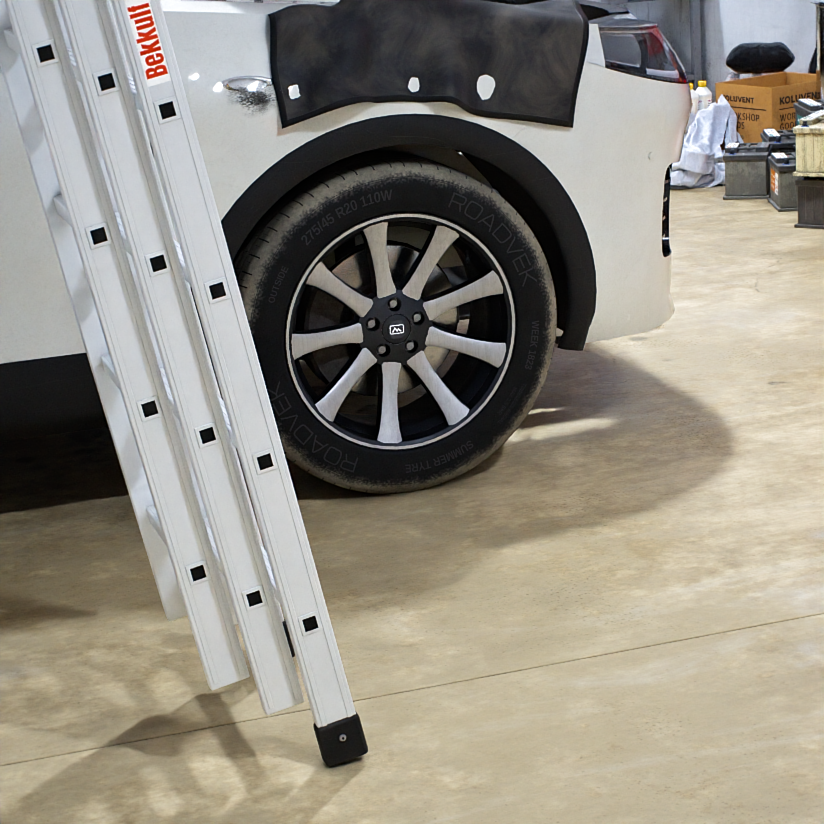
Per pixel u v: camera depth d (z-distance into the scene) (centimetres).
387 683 373.6
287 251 454.8
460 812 323.2
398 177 458.9
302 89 445.6
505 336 477.1
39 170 343.8
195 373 321.9
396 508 468.7
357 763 342.4
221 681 338.4
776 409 526.0
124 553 450.4
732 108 883.1
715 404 533.8
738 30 1019.9
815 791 322.4
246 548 331.2
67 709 370.9
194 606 333.8
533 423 527.3
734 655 376.1
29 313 445.0
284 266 455.4
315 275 459.4
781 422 514.8
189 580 332.5
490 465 495.4
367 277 475.7
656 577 416.6
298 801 330.3
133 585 430.7
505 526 452.2
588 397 547.5
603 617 397.8
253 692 373.3
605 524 449.5
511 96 460.6
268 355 459.1
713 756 336.7
